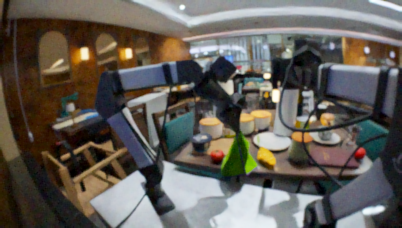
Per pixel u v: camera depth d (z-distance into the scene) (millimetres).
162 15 2935
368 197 114
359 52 3690
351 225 244
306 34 4444
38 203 152
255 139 761
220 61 411
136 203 481
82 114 1818
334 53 5068
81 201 672
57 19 1714
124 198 502
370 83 127
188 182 592
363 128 719
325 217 196
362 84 143
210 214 428
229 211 431
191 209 454
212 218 411
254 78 4975
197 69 390
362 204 122
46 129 1784
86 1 1596
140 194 528
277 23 3723
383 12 1531
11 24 997
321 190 667
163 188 562
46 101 1780
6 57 1063
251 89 2636
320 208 218
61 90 2022
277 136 769
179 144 1199
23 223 103
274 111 1239
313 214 236
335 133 704
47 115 1804
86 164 1925
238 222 384
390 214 488
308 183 1258
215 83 422
